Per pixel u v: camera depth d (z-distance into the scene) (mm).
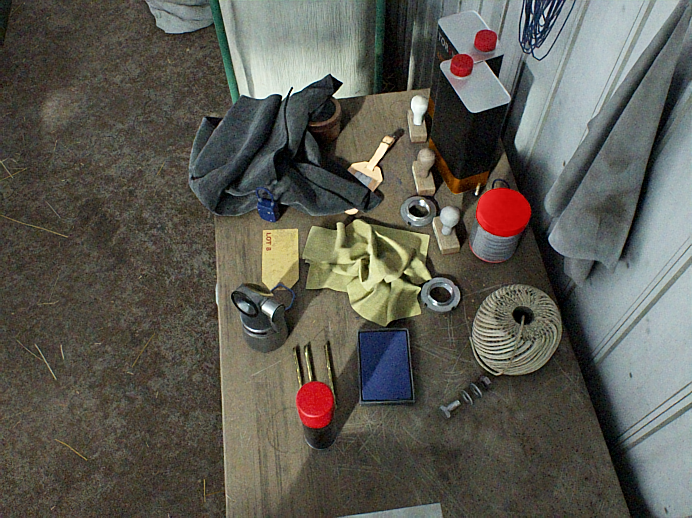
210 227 1987
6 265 1934
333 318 935
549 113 969
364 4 1499
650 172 711
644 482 817
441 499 803
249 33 1526
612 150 670
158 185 2076
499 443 837
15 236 1988
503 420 852
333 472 823
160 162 2125
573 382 877
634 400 816
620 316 825
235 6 1471
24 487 1600
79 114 2246
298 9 1461
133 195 2058
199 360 1762
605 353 875
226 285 968
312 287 959
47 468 1623
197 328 1812
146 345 1787
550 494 803
